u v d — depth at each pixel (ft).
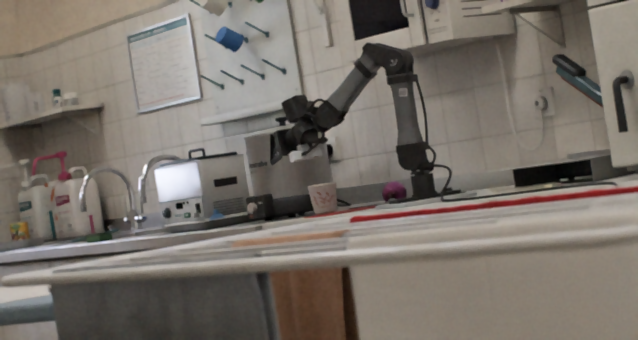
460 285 4.730
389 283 4.994
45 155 22.316
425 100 15.517
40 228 21.566
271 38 17.402
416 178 13.455
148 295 5.724
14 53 22.491
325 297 6.141
